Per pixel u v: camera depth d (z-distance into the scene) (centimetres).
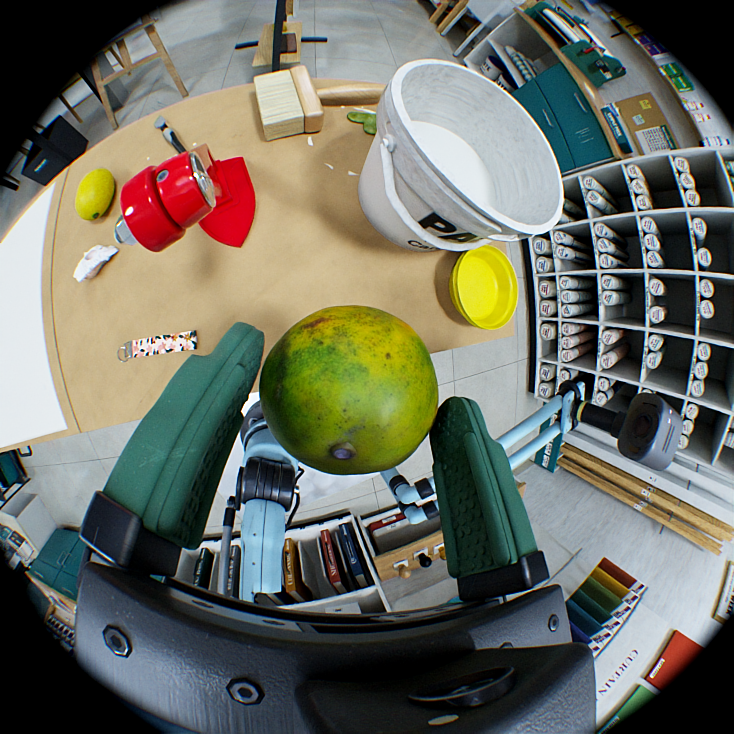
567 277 112.3
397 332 8.4
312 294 30.7
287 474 31.2
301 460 8.6
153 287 22.1
